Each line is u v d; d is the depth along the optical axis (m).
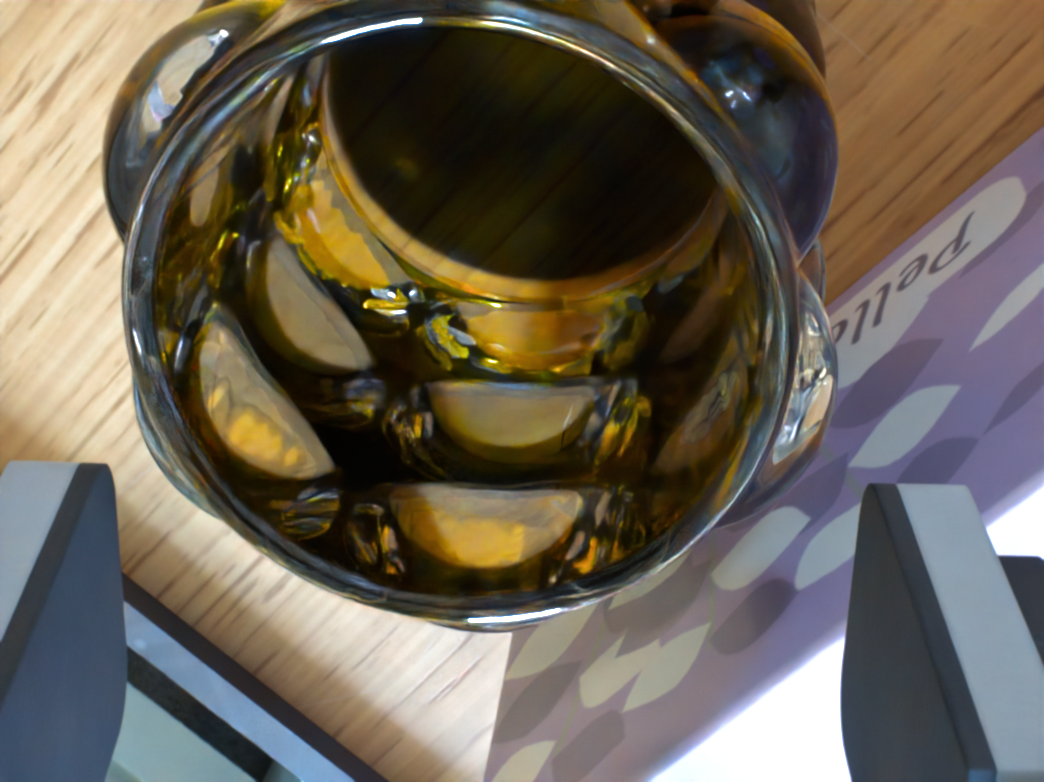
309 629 0.307
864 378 0.246
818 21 0.262
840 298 0.275
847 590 0.206
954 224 0.262
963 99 0.264
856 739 0.142
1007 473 0.198
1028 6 0.258
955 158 0.268
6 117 0.278
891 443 0.226
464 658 0.307
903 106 0.266
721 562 0.238
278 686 0.312
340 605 0.305
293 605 0.306
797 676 0.204
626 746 0.220
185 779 1.016
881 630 0.134
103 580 0.139
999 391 0.214
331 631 0.307
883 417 0.233
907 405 0.230
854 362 0.253
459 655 0.307
